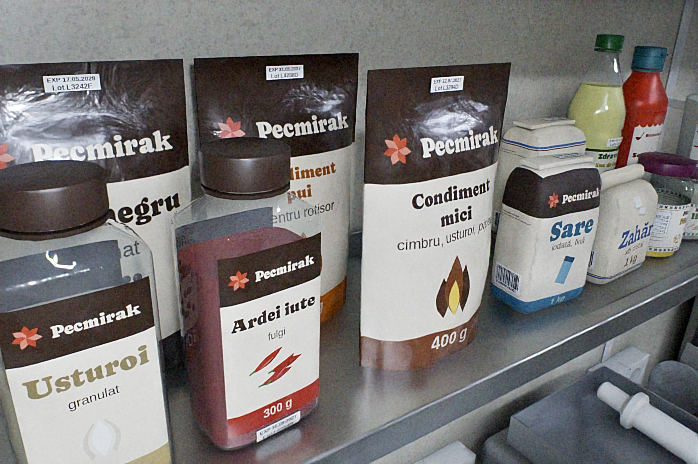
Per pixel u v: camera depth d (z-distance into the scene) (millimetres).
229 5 489
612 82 853
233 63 427
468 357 480
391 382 446
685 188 718
